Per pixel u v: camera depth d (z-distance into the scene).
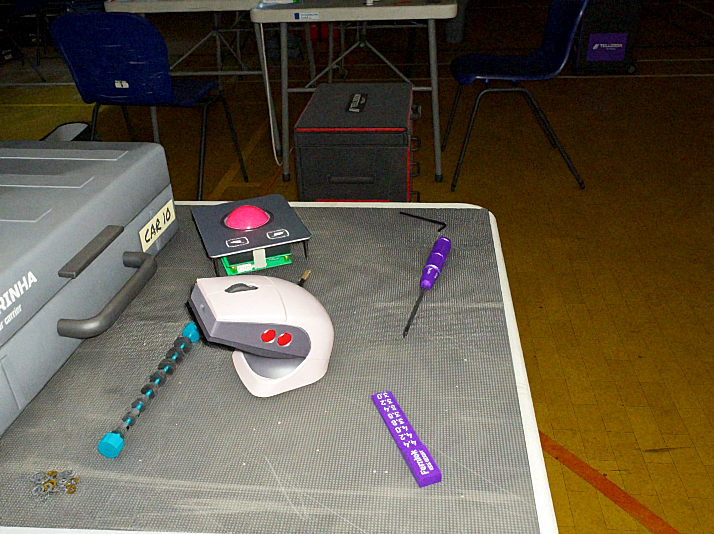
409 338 0.576
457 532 0.400
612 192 2.648
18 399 0.497
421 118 3.618
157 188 0.716
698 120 3.401
